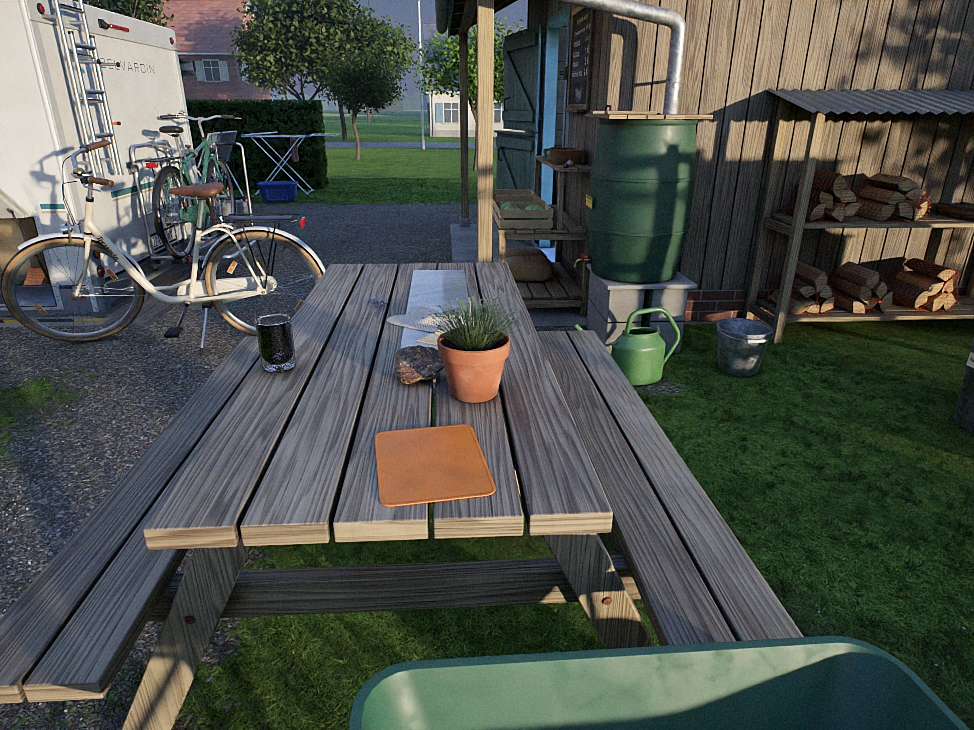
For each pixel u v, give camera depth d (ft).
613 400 6.674
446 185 37.653
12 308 11.486
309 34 110.458
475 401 4.349
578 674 2.922
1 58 12.413
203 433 6.016
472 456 3.685
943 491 7.710
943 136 12.638
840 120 12.390
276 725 4.763
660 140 10.468
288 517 3.143
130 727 4.501
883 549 6.691
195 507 3.218
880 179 12.308
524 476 3.494
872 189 12.464
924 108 11.039
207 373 11.033
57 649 3.591
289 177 35.374
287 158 33.642
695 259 13.271
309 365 4.990
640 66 11.783
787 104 12.040
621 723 2.969
